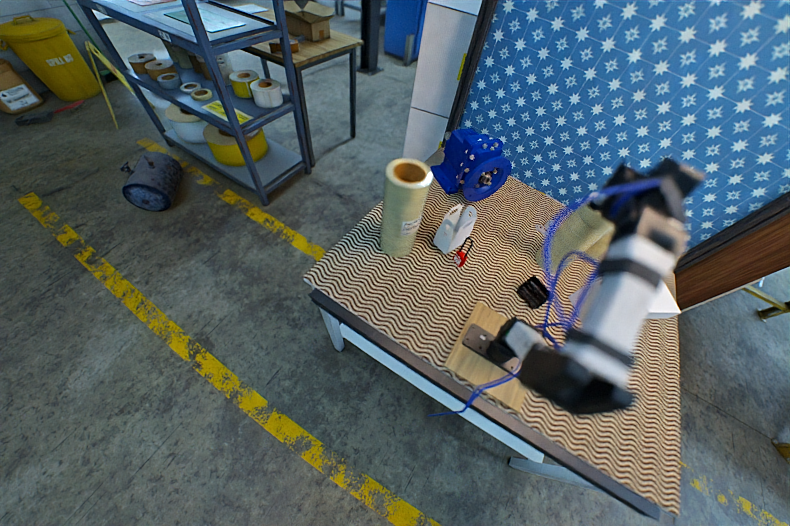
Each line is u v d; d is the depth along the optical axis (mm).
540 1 707
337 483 1123
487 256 892
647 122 772
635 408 683
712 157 737
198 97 1486
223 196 1897
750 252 1236
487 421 1161
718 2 540
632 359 282
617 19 653
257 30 1224
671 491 580
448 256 866
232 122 1343
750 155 684
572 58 765
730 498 1301
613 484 577
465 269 849
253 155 1907
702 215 853
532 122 961
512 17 770
